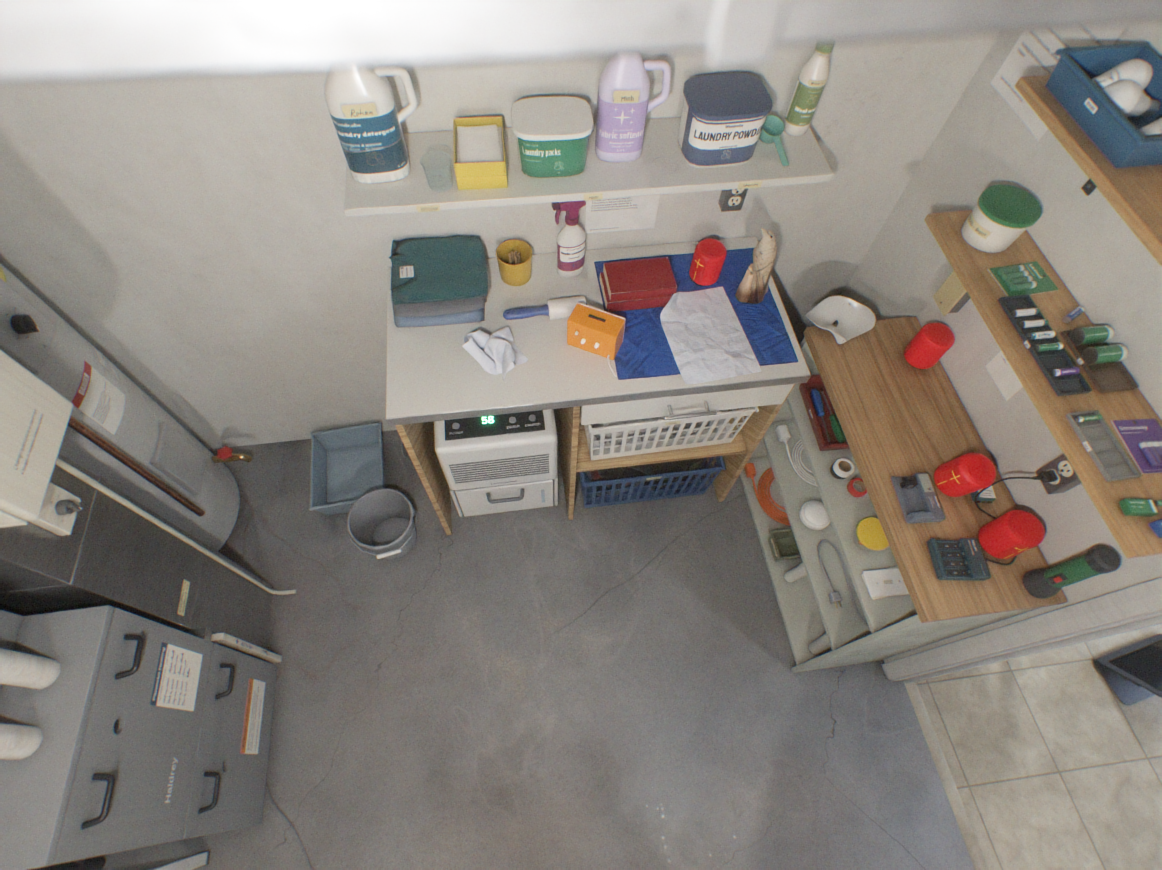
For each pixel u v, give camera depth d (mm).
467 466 1863
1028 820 1865
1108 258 1166
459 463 1841
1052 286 1251
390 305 1616
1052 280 1260
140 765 1292
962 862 1807
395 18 199
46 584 1202
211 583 1735
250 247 1575
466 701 1976
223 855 1763
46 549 1168
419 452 1741
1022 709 2016
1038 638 1411
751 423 1920
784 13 212
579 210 1615
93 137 1279
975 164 1457
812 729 1966
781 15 212
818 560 1868
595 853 1789
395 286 1518
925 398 1568
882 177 1664
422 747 1909
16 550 1102
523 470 1944
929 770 1921
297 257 1623
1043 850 1829
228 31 196
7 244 1474
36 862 1042
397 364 1524
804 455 2046
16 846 1052
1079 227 1216
